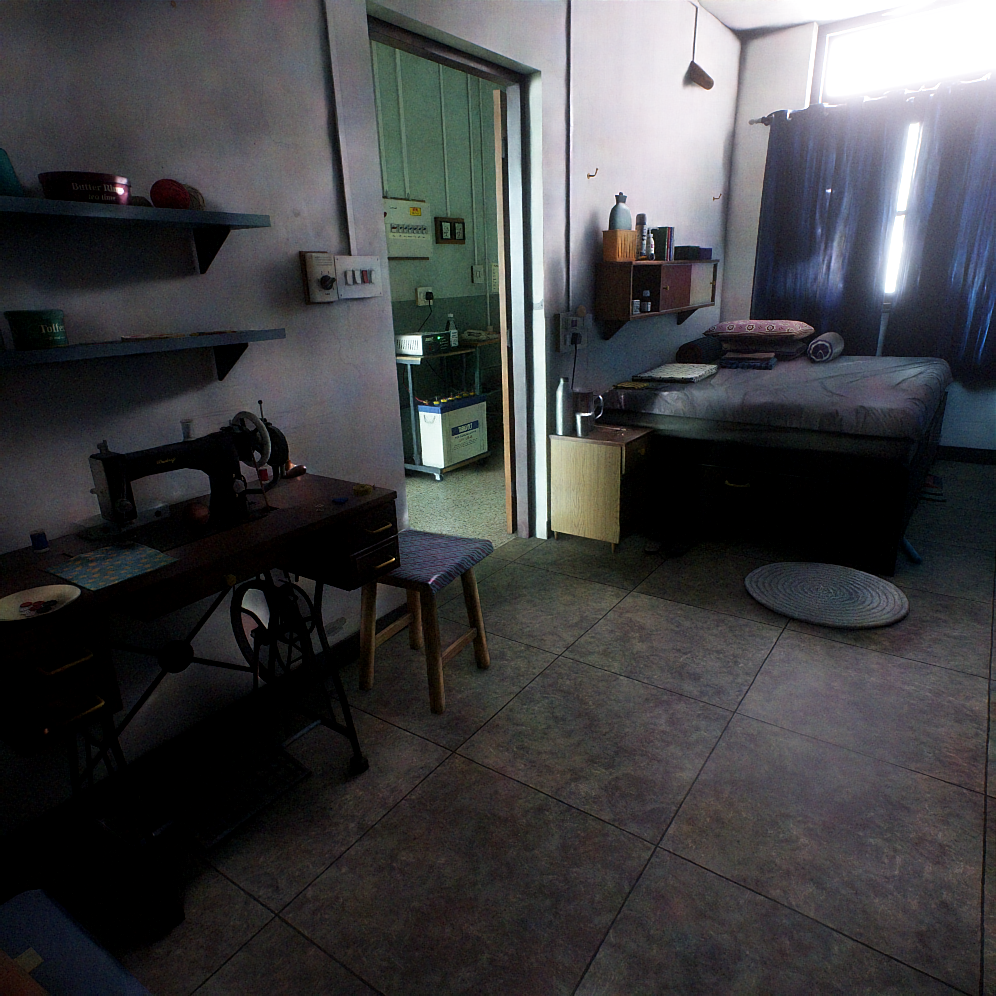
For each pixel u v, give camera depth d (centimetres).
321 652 232.2
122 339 157.2
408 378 440.2
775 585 288.9
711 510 334.1
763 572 301.4
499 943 141.1
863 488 293.0
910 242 431.5
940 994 130.4
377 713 215.2
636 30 345.7
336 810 177.1
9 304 145.6
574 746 197.2
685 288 401.7
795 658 237.7
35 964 81.5
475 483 449.4
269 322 196.7
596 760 191.4
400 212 431.6
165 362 173.8
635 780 183.6
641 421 344.2
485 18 252.9
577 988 132.2
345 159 208.9
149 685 183.9
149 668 183.1
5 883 161.2
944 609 268.1
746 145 478.6
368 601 217.6
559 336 326.0
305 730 190.9
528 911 147.7
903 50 430.2
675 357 458.5
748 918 145.0
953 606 270.2
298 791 184.2
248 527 158.1
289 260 199.1
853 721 204.8
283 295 199.2
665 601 280.8
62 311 143.2
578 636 256.1
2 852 160.5
